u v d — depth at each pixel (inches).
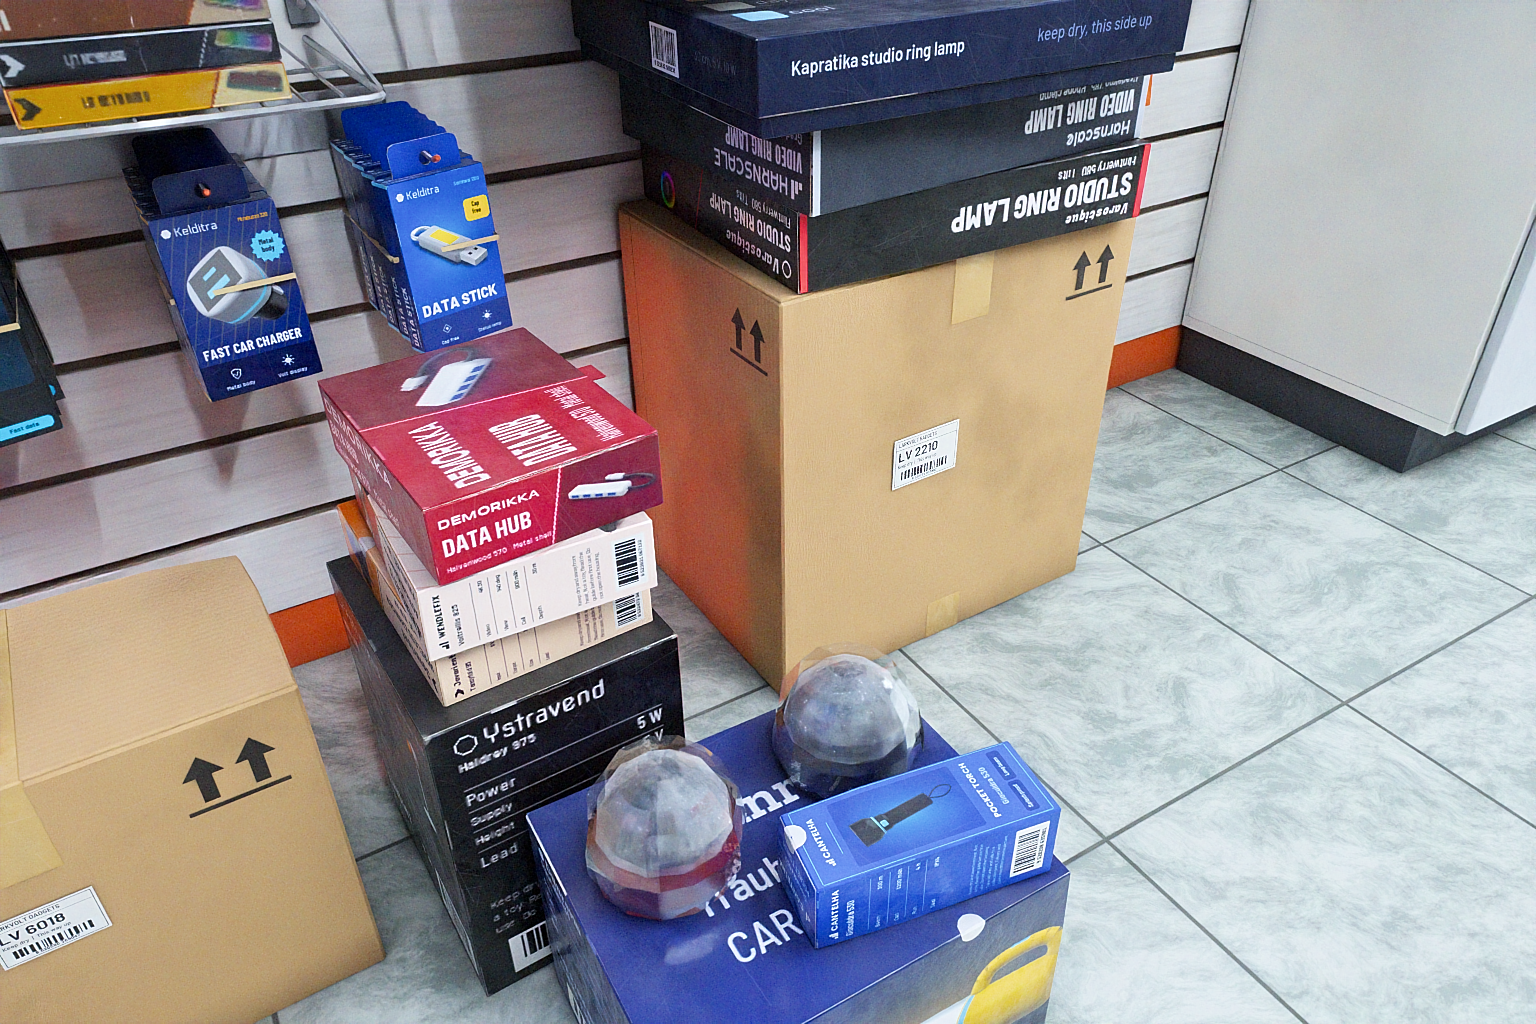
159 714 27.97
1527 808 39.97
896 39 31.23
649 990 26.06
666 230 41.20
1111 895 36.97
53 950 28.75
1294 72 57.23
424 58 38.55
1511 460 60.09
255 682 28.91
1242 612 49.44
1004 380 43.09
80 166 34.79
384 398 30.05
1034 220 39.10
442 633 27.41
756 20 31.43
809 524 40.88
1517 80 48.75
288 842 31.13
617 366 48.44
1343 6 54.17
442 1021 33.55
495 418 29.01
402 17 37.60
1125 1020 33.27
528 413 29.22
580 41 40.63
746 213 37.16
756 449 40.03
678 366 43.74
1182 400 66.50
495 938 33.09
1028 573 50.14
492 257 36.27
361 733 43.82
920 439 41.95
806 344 36.75
